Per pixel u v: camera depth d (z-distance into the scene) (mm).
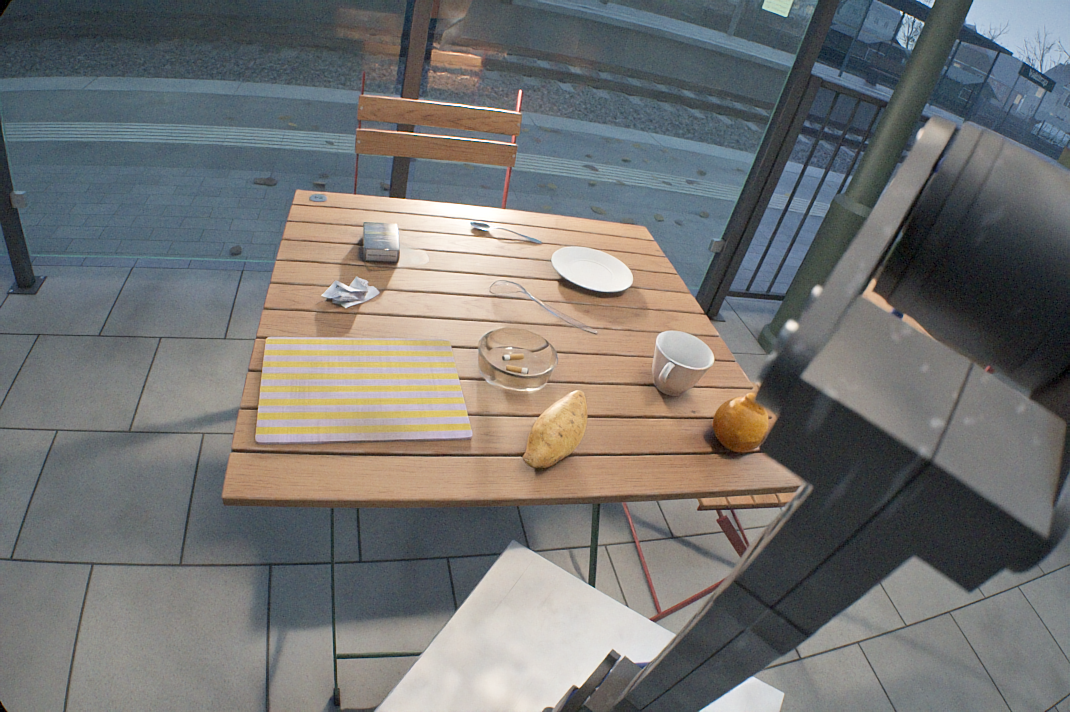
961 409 135
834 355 143
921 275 168
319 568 1274
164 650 1032
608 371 843
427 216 1079
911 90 1763
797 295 2284
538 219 1172
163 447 1401
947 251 159
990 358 171
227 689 1015
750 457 769
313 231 954
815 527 159
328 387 687
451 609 1279
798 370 144
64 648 960
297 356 714
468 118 1461
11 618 958
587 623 633
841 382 137
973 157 154
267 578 1221
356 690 1088
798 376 144
